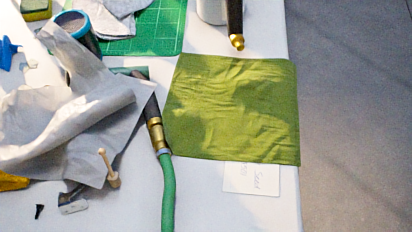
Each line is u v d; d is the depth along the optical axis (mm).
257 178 750
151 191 746
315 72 1868
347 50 1935
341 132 1680
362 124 1697
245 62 912
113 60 936
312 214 1488
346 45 1954
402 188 1530
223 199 731
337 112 1737
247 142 793
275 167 761
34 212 734
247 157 774
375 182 1548
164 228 675
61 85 900
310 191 1539
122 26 976
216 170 764
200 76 895
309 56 1925
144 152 794
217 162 774
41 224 720
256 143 791
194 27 985
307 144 1655
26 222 724
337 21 2049
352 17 2060
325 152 1631
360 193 1526
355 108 1745
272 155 774
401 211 1480
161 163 754
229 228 700
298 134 807
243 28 976
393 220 1463
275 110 834
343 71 1863
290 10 2111
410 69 1852
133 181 759
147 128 825
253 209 718
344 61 1897
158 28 986
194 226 705
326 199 1519
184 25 988
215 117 831
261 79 867
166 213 687
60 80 909
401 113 1720
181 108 838
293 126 814
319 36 1996
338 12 2085
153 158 785
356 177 1563
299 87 1823
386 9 2081
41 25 1014
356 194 1525
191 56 930
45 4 1008
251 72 890
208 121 826
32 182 768
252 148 785
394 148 1627
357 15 2066
